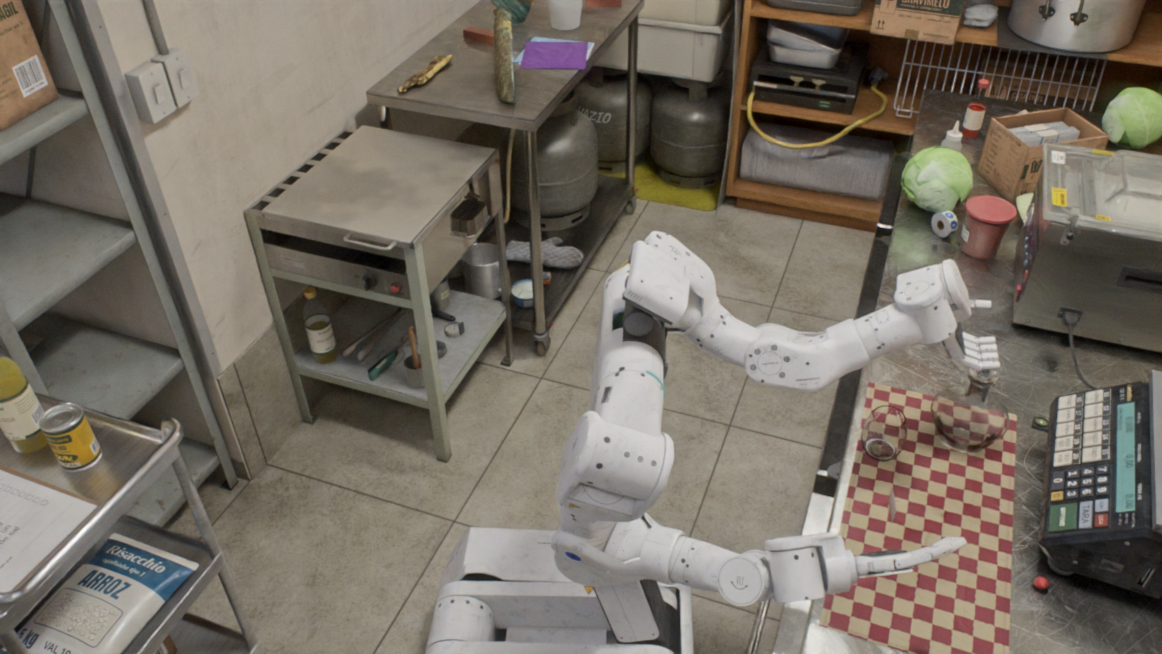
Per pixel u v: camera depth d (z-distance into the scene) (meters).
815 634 1.657
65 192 2.361
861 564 1.433
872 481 1.927
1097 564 1.669
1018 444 2.002
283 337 2.844
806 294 3.568
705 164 4.058
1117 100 2.932
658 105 4.025
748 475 2.869
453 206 2.575
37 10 2.016
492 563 2.155
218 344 2.604
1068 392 2.123
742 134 3.918
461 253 2.691
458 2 3.474
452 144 2.806
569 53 3.030
